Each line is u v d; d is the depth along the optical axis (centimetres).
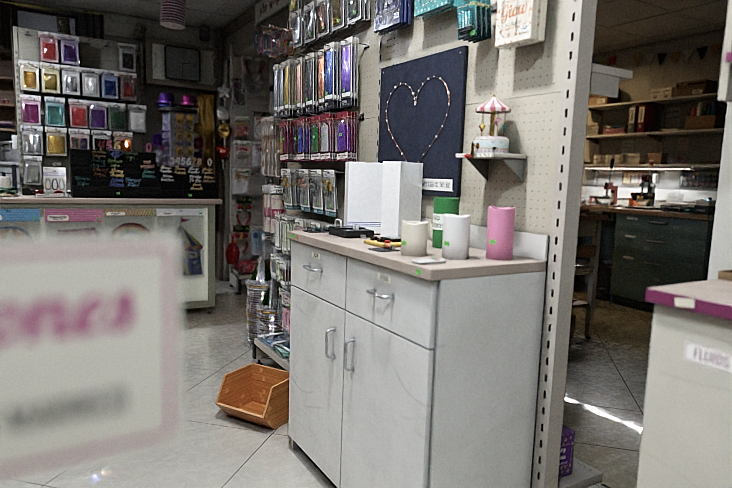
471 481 152.4
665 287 122.6
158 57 511.8
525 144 162.8
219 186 554.8
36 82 460.8
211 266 428.3
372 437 166.2
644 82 549.5
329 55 241.2
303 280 205.9
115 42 497.7
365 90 240.3
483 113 162.5
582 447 236.3
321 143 251.4
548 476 161.9
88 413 36.0
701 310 111.7
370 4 234.3
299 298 209.7
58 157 485.8
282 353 284.9
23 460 34.2
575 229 154.5
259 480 202.4
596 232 391.9
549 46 154.1
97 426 36.4
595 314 476.1
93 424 36.2
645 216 486.5
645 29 494.1
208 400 270.8
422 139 202.7
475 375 148.2
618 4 428.5
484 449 153.5
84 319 35.2
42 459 34.8
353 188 213.4
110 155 405.8
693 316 115.2
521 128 163.9
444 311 139.7
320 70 256.1
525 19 150.5
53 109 469.0
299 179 274.6
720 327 110.7
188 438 232.1
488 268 145.8
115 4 474.4
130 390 37.3
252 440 232.2
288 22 310.1
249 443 229.5
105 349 36.1
